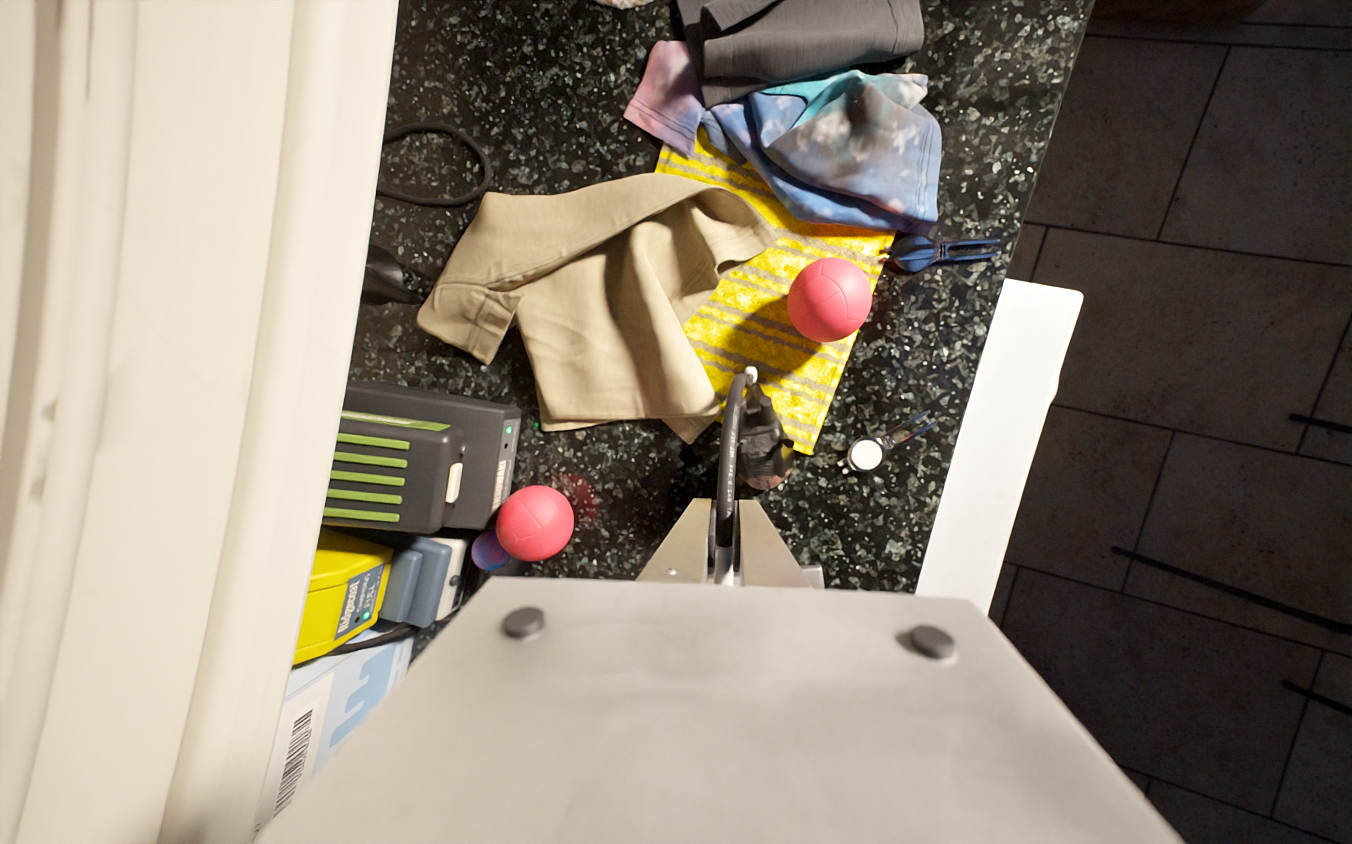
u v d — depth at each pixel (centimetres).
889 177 41.0
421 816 5.0
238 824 15.7
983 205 42.0
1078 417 125.0
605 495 48.1
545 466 48.7
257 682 14.9
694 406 43.6
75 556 10.8
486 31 46.7
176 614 13.0
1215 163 118.3
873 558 45.0
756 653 7.2
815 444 45.0
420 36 47.6
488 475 45.3
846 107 39.4
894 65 42.2
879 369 43.9
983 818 5.0
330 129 12.9
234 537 13.6
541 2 45.9
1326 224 116.5
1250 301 119.0
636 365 45.3
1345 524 119.6
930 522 44.1
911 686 6.7
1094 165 121.3
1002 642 7.6
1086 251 122.5
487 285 44.5
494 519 46.9
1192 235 119.6
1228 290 119.4
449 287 45.7
